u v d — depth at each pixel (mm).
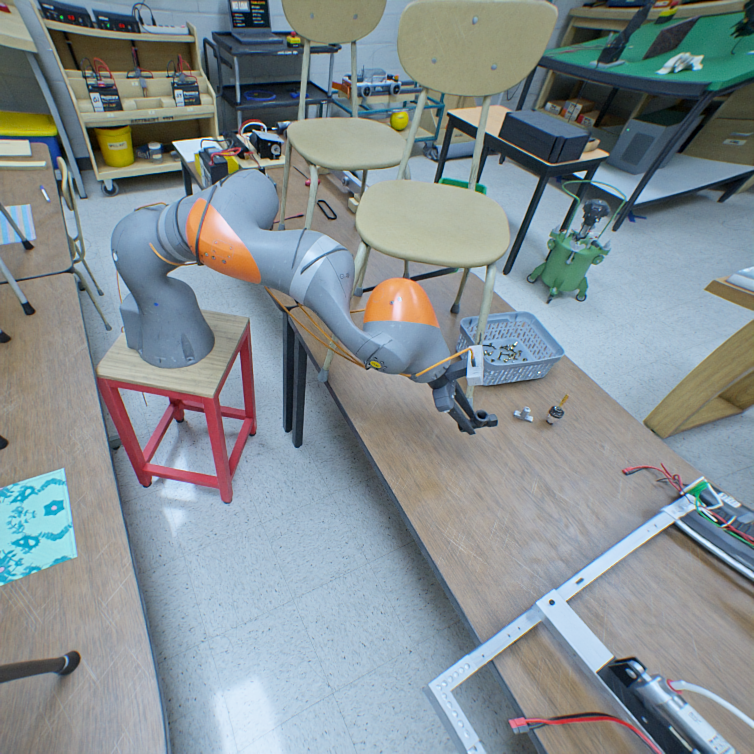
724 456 2152
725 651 898
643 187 3417
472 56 1082
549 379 1360
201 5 3474
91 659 797
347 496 1874
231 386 2252
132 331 1409
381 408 1239
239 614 1542
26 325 1375
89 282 2759
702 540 1002
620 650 868
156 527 1733
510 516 1041
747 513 1019
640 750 788
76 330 1374
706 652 891
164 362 1390
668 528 1047
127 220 1149
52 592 866
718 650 897
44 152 2239
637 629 896
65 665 761
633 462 1168
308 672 1437
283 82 3982
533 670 830
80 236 2156
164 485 1856
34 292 1487
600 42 4022
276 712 1361
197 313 1384
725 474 2082
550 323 2771
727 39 3582
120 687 773
